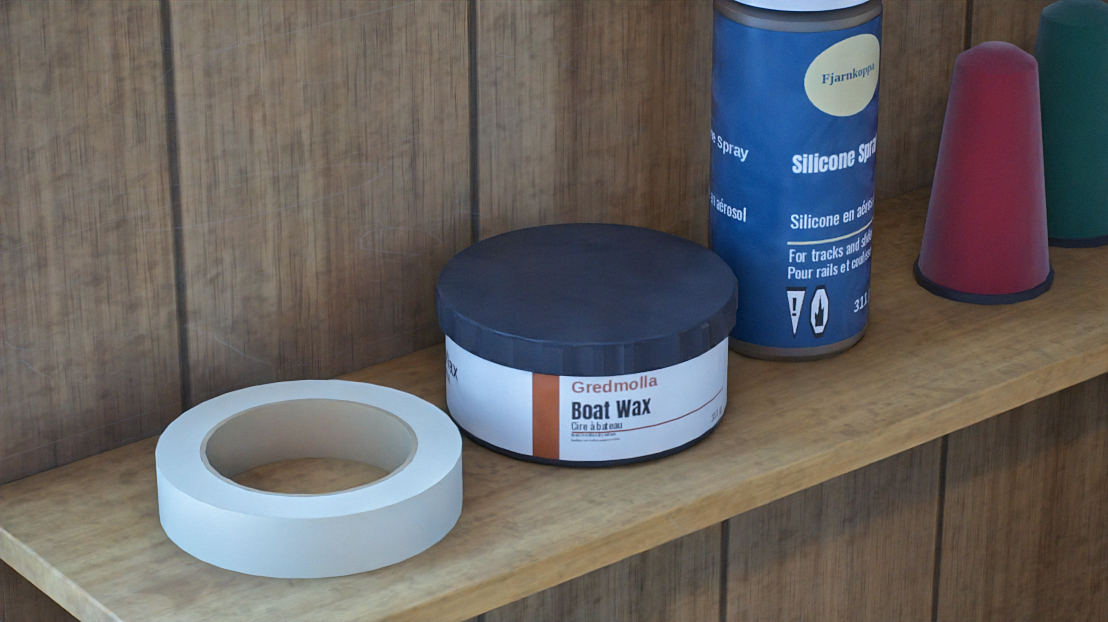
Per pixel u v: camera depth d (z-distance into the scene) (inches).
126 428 46.94
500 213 50.17
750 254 48.84
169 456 44.56
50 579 43.64
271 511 43.03
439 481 43.83
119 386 46.60
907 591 59.87
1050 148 53.32
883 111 54.96
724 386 47.35
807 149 47.88
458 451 44.67
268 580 43.18
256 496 43.44
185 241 46.46
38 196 44.58
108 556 43.82
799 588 57.86
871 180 48.95
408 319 49.70
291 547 43.03
